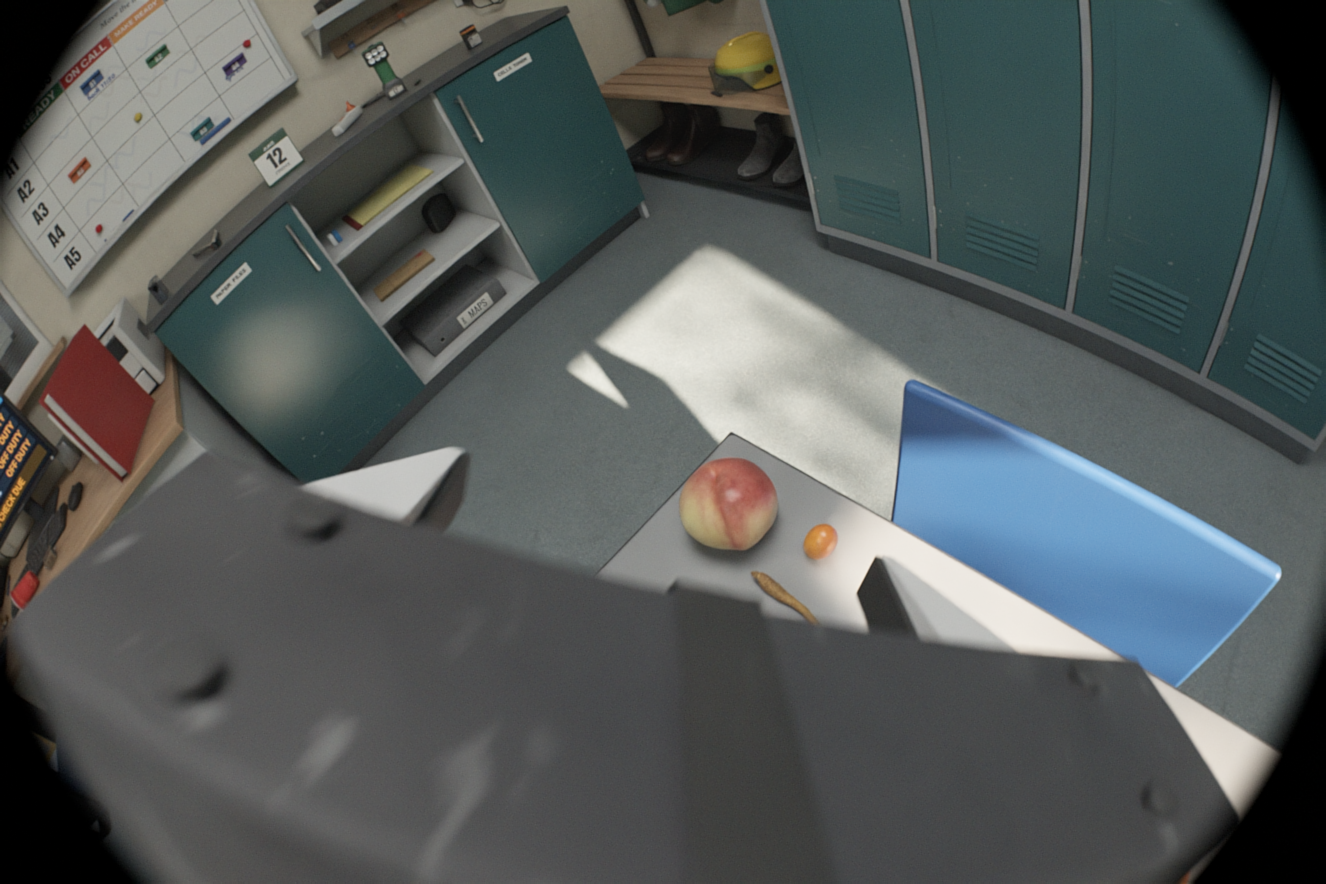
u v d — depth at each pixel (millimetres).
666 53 2326
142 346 1300
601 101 1949
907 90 1208
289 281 1505
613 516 1536
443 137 1739
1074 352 1382
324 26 1510
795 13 1243
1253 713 694
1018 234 1273
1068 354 1385
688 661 53
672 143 2452
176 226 1466
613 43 2284
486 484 1736
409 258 2009
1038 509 482
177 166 1373
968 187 1291
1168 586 395
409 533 62
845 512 547
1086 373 1333
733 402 1642
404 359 1877
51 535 1107
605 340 1958
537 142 1865
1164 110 756
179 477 54
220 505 54
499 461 1776
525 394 1919
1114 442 1198
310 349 1634
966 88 1089
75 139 1056
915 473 586
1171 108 740
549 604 59
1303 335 745
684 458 1579
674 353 1825
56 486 1349
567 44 1758
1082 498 435
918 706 57
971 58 1020
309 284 1553
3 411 1033
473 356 2113
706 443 1587
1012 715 57
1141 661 458
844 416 1505
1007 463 484
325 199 1806
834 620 488
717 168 2286
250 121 1499
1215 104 651
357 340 1734
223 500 55
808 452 1475
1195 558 359
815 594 508
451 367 2069
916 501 610
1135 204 957
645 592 65
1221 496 998
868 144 1422
